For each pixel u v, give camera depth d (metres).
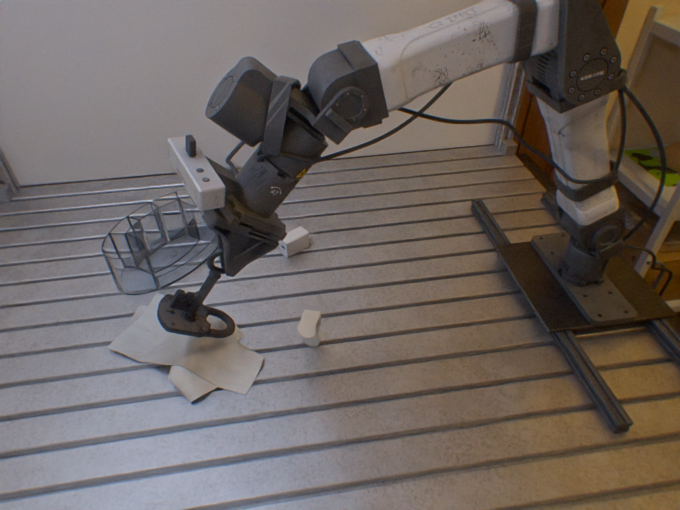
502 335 0.738
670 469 0.584
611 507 0.552
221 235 0.524
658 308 0.740
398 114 1.098
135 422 0.639
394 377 0.684
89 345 0.743
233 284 0.830
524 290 0.772
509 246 0.854
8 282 0.844
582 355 0.684
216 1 0.901
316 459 0.597
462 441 0.612
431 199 1.012
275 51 0.972
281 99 0.467
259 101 0.471
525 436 0.616
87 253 0.898
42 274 0.857
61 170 1.063
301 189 1.048
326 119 0.477
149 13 0.898
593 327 0.748
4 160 1.021
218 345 0.702
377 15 0.958
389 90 0.481
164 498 0.566
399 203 1.003
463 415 0.639
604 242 0.693
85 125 1.009
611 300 0.740
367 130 1.111
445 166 1.111
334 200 1.015
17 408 0.658
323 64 0.495
